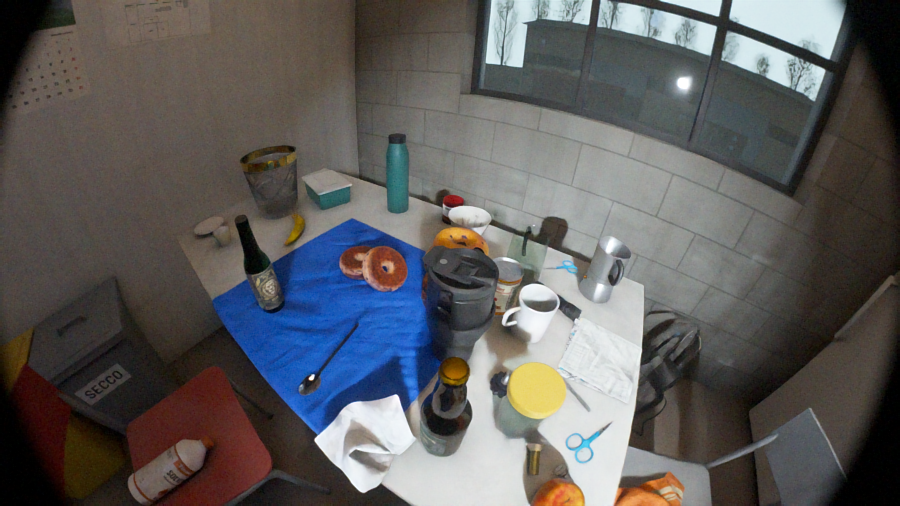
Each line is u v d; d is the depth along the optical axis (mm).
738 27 552
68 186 496
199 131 912
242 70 961
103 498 422
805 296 666
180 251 1001
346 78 1478
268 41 994
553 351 534
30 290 413
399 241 818
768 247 736
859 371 381
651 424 996
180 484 379
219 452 481
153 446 423
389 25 1241
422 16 1132
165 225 904
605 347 536
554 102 1131
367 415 370
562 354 527
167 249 939
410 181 1675
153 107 698
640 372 962
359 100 1594
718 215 838
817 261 599
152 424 468
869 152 354
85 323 508
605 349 531
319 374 449
